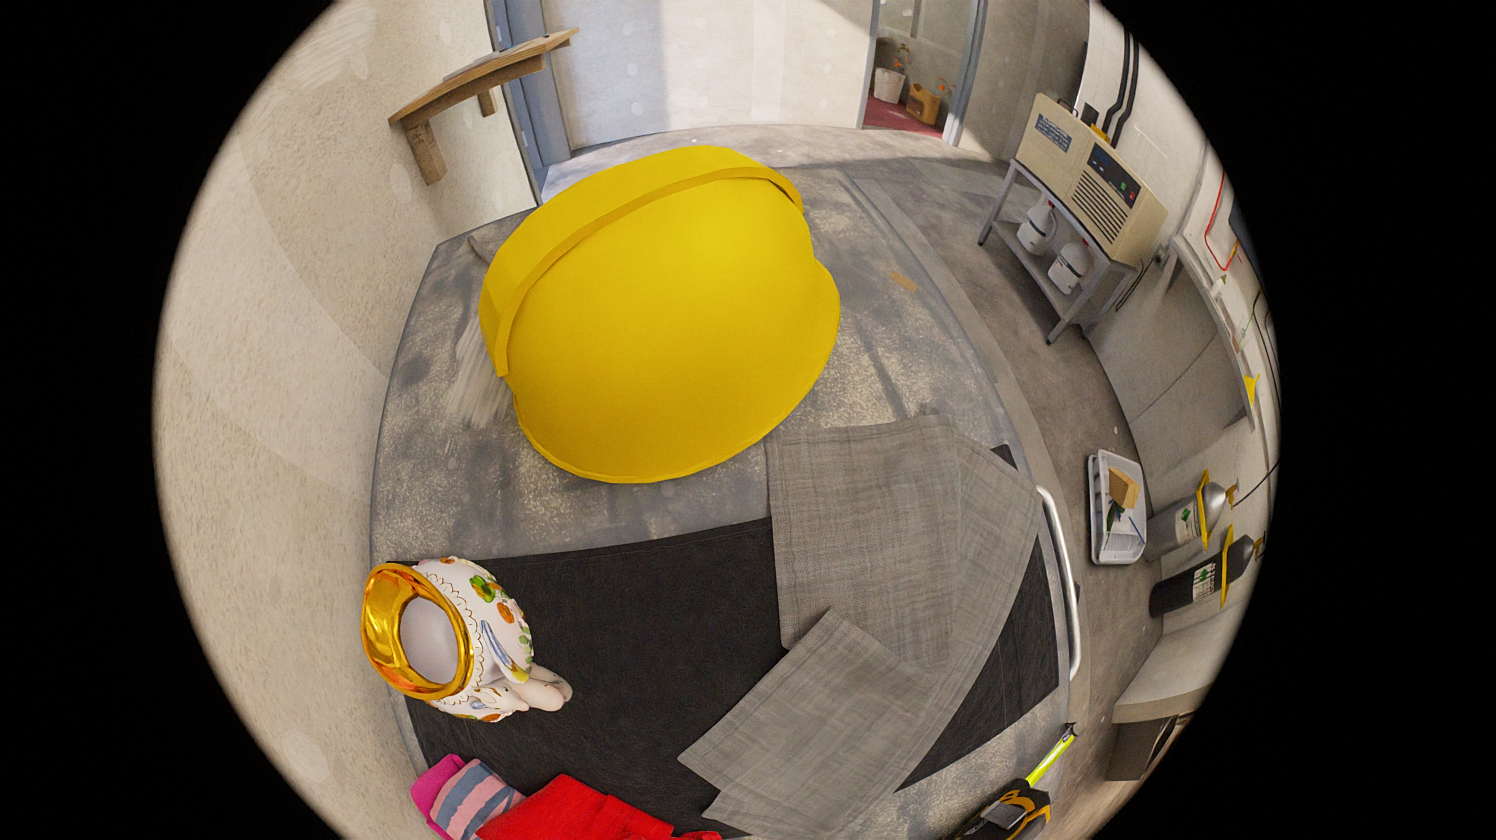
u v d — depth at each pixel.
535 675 0.181
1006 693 0.177
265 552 0.130
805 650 0.205
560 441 0.252
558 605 0.229
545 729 0.184
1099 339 1.190
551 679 0.178
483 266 0.390
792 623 0.223
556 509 0.264
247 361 0.134
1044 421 1.077
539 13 0.929
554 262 0.177
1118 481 0.800
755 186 0.206
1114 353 1.097
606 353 0.184
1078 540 0.864
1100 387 1.148
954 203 1.701
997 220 1.368
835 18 1.296
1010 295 1.365
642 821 0.144
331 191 0.230
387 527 0.249
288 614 0.132
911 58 2.191
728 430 0.259
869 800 0.150
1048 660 0.182
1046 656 0.184
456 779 0.131
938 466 0.259
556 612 0.226
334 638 0.189
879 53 2.567
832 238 0.392
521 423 0.279
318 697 0.112
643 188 0.179
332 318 0.288
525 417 0.275
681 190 0.188
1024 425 1.072
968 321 1.276
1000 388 1.140
